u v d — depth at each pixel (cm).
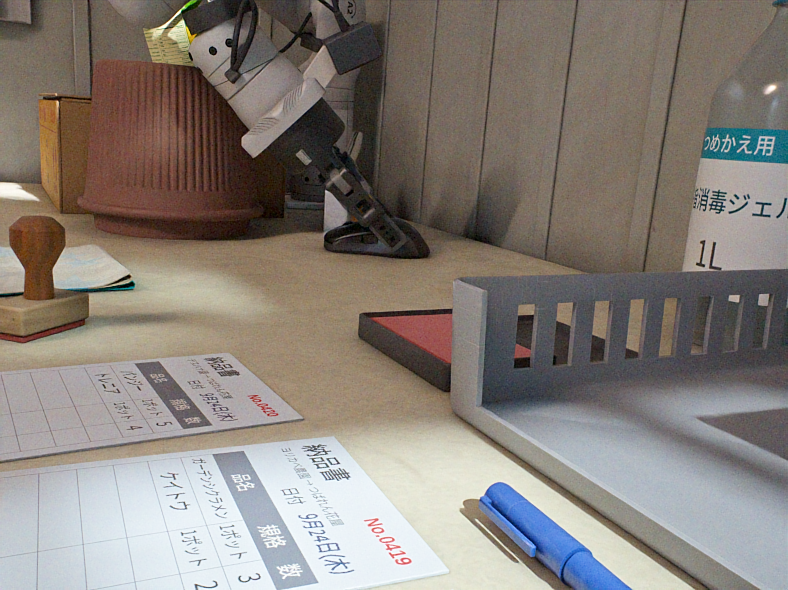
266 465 29.7
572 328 39.8
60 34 125.4
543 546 23.8
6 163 126.0
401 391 39.5
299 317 53.0
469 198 102.3
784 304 46.4
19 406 33.9
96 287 55.6
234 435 32.6
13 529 24.3
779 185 48.4
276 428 33.6
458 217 105.7
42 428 31.8
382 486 28.9
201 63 72.2
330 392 38.6
